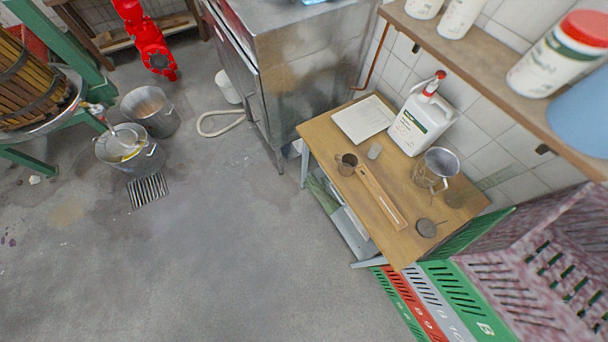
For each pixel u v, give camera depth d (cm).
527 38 64.8
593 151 49.5
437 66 92.0
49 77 157.5
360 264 135.2
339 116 114.1
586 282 72.0
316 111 136.9
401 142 105.9
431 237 87.5
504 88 60.3
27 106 148.6
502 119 79.8
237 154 204.7
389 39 106.8
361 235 145.9
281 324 145.3
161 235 170.6
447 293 87.2
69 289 153.3
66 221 174.7
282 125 130.0
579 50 47.2
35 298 150.7
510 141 80.7
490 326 73.6
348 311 149.0
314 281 157.0
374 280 157.7
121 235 170.3
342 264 162.4
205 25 296.9
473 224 100.0
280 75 98.5
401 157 105.8
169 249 166.0
